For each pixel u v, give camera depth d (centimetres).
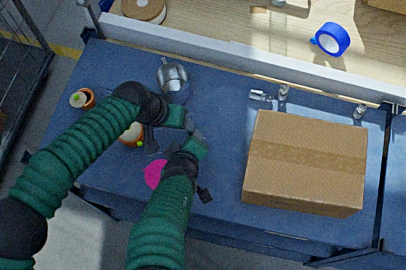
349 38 135.6
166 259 46.8
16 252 46.8
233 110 120.5
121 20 119.2
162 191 62.6
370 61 144.5
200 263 183.3
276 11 145.8
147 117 77.0
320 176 100.6
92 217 181.1
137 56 121.6
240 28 139.6
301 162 101.1
